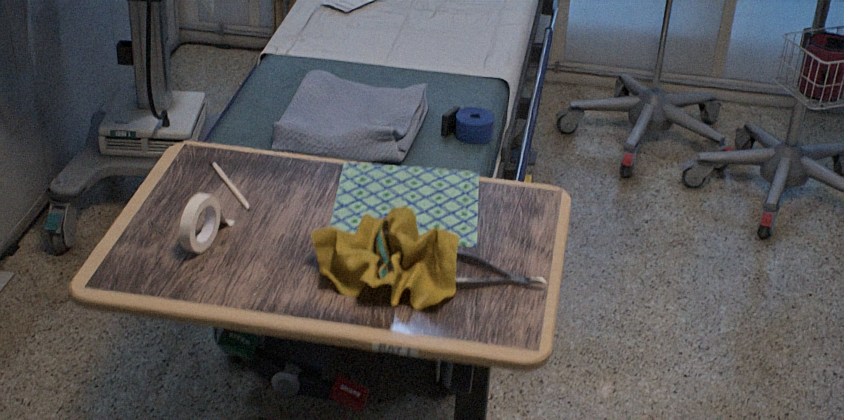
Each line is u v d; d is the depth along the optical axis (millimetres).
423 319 1879
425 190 2201
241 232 2064
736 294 3482
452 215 2133
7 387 3026
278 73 3074
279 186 2195
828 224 3820
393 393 3063
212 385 3062
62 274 3438
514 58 3217
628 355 3228
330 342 1849
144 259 1986
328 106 2858
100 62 4048
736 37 4397
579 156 4126
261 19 4695
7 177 3492
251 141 2774
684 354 3240
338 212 2127
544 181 3976
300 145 2704
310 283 1947
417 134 2832
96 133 3715
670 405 3065
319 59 3154
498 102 3006
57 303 3323
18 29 3443
